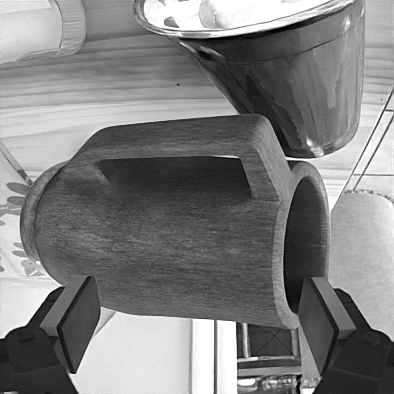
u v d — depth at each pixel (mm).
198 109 250
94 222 192
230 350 777
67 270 206
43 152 286
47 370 69
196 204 181
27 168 303
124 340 736
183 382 712
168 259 180
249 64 127
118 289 198
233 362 762
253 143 140
